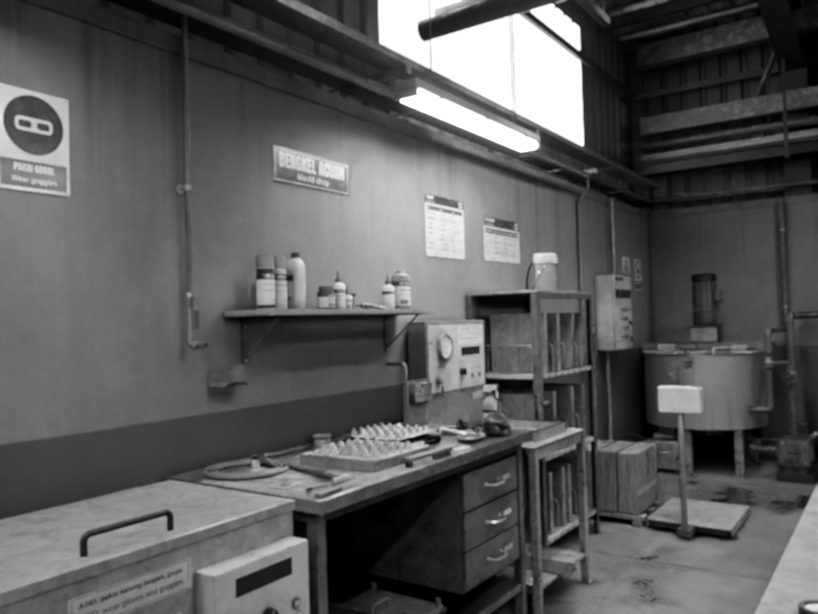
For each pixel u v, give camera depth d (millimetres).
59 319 2124
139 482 2323
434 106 3107
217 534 1749
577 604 3357
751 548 4081
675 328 7005
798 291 6399
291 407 2911
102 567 1498
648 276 7106
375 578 3210
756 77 6832
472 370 3870
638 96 7343
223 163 2666
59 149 2141
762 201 6565
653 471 4856
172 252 2463
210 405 2572
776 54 6199
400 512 2905
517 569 3118
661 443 6059
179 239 2489
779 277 6486
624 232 6537
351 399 3227
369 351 3350
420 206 3756
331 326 3134
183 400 2477
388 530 2939
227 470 2475
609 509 4671
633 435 6524
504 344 4134
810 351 6343
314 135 3090
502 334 4141
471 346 3870
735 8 6065
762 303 6565
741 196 6902
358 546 3029
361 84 3200
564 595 3471
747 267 6639
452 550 2764
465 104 3271
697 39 6735
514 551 3067
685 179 7227
